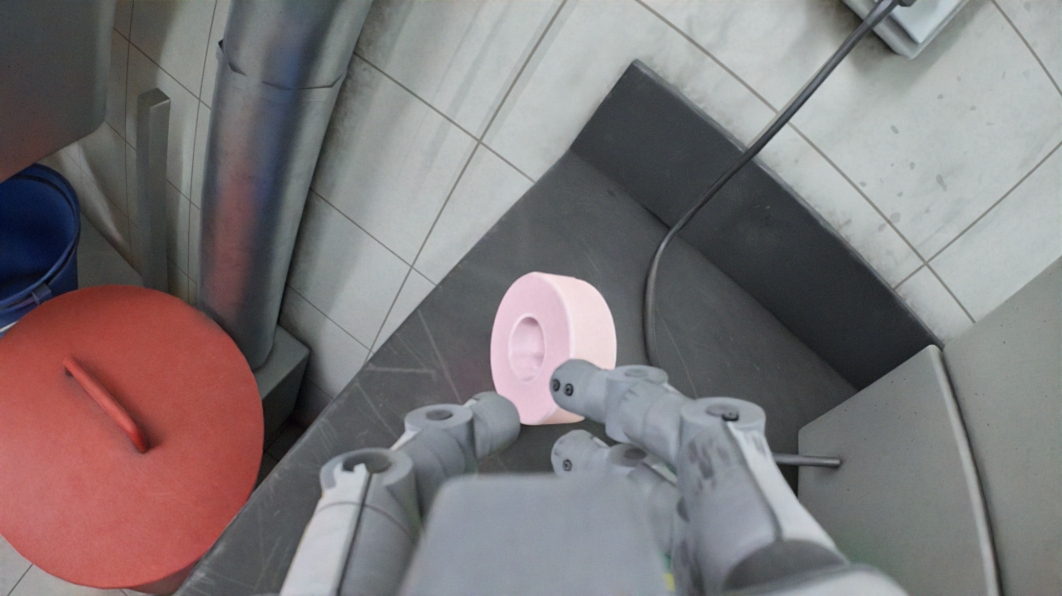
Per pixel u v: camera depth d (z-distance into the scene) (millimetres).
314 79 398
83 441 393
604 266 373
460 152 514
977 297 408
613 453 138
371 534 78
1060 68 271
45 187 571
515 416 151
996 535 168
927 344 436
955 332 436
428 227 584
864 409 306
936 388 257
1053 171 317
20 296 456
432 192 554
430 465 113
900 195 390
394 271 642
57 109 366
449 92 479
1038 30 265
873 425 289
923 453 239
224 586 141
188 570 521
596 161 454
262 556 155
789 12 343
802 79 370
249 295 578
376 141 539
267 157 435
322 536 76
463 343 264
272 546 159
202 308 602
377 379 225
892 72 338
